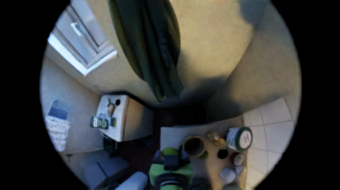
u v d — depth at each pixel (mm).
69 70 273
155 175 58
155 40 141
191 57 363
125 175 491
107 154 695
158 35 120
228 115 476
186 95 831
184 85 629
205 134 303
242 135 153
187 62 398
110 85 637
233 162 128
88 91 727
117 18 73
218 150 225
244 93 300
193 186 101
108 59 310
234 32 179
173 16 149
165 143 312
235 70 382
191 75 504
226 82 530
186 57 366
